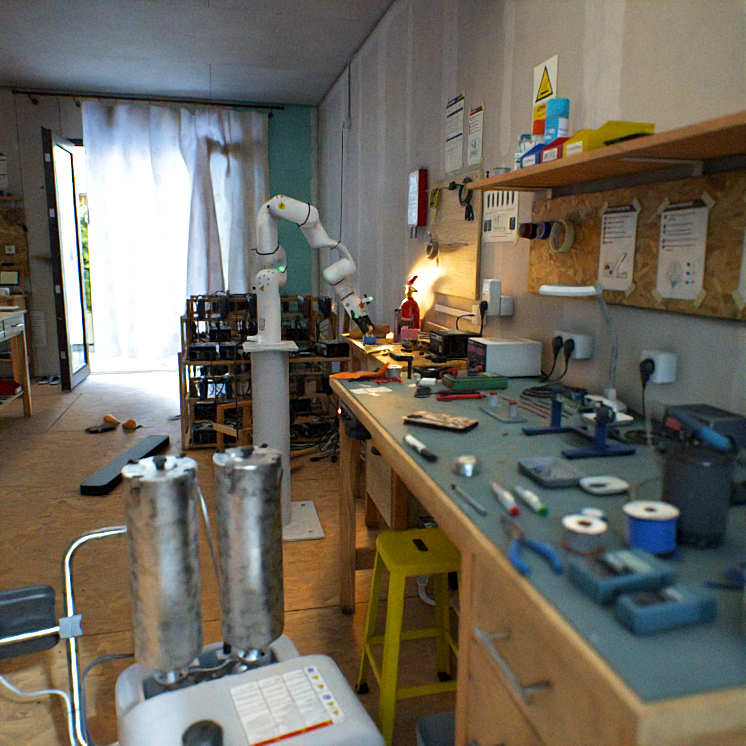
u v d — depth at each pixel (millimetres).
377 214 4148
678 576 796
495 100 2382
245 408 3558
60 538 2709
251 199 6045
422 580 2375
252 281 6209
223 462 1451
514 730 884
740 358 1306
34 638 1464
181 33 4188
